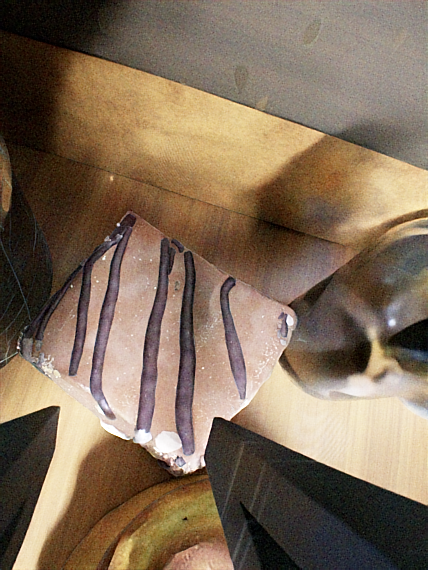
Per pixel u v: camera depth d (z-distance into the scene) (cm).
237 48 8.9
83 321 10.4
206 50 9.1
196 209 15.6
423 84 8.6
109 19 8.9
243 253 15.3
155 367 10.4
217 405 10.5
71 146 14.1
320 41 8.3
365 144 10.7
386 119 9.8
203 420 10.3
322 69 8.9
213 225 15.5
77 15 8.9
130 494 11.7
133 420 10.0
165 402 10.3
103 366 10.2
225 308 11.3
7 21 9.4
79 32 9.3
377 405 14.3
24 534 5.7
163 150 13.2
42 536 10.8
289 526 5.0
